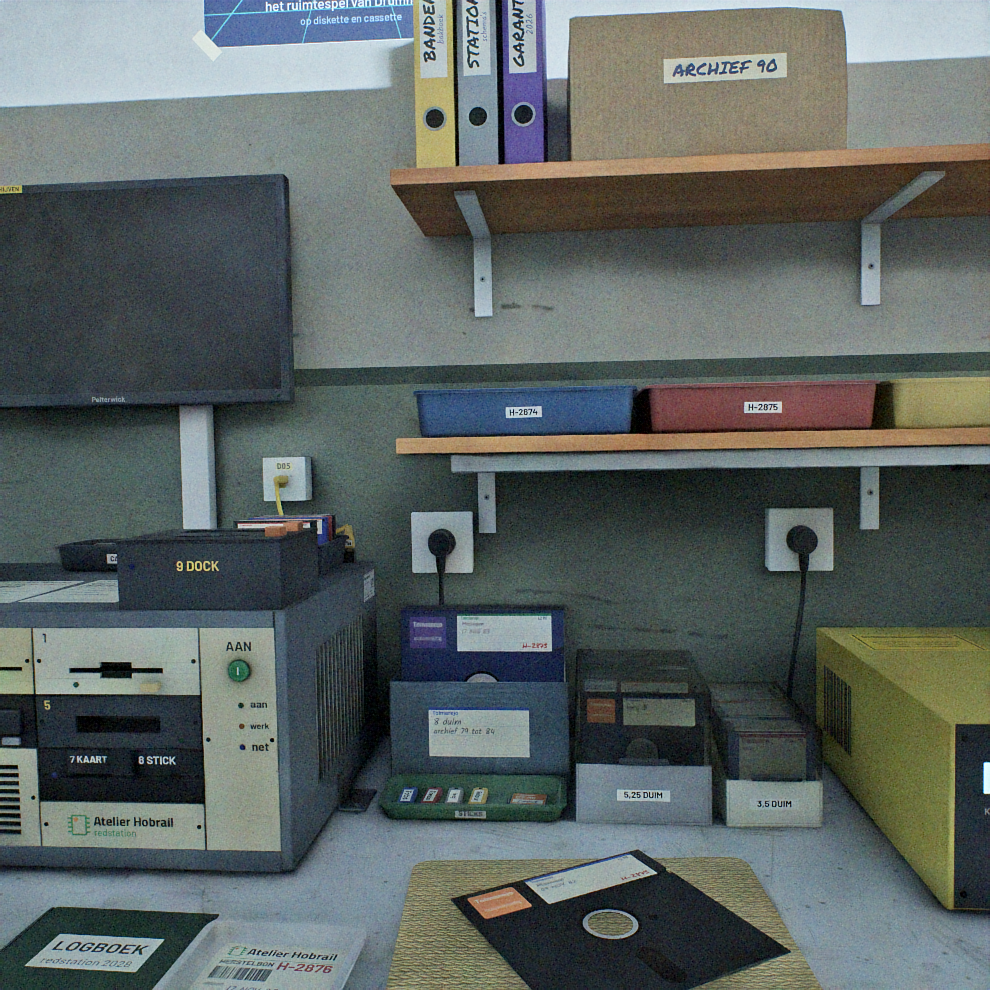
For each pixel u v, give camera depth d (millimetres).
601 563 1234
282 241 1157
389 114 1226
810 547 1145
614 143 976
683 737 960
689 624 1229
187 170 1254
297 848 853
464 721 1055
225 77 1242
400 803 964
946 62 1163
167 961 680
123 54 1253
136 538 858
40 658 849
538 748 1049
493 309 1228
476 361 1234
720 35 962
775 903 782
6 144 1274
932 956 697
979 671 906
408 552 1256
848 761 1014
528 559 1243
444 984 664
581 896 786
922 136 1170
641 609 1233
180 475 1278
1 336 1195
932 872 779
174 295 1172
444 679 1100
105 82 1257
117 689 844
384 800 977
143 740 845
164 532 921
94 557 1124
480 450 994
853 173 972
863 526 1191
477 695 1052
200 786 843
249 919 732
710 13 962
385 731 1273
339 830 949
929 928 738
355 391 1250
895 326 1185
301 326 1252
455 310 1233
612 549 1232
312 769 905
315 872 855
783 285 1195
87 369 1187
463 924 748
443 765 1060
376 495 1256
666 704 962
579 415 1000
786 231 1191
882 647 1019
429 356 1239
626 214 1126
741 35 961
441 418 1014
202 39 1241
